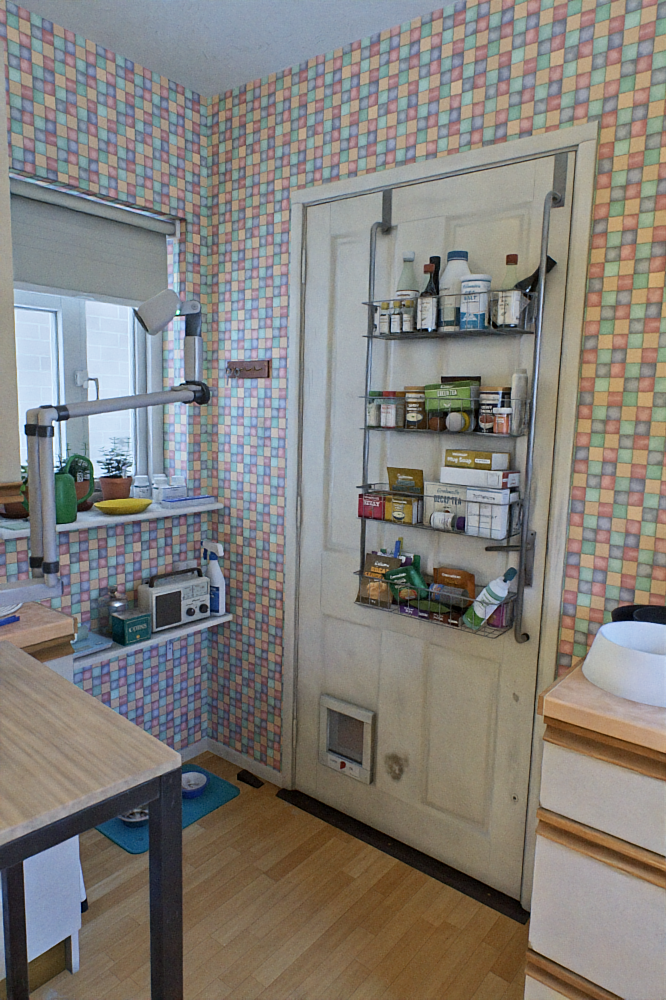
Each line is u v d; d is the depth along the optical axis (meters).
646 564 1.572
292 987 1.590
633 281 1.530
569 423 1.637
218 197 2.327
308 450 2.185
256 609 2.410
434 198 1.819
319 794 2.306
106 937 1.722
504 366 1.746
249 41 1.942
